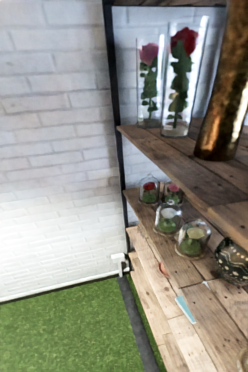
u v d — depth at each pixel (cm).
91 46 57.3
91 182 91.4
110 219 113.5
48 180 85.2
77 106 67.6
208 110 37.3
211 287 51.5
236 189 32.5
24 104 63.1
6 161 74.6
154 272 90.9
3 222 95.1
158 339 118.4
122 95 68.7
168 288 84.1
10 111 63.5
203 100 77.3
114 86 62.9
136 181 98.5
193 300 48.9
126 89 67.9
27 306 147.9
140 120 65.6
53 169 81.8
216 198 30.5
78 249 126.3
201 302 48.3
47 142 73.7
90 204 101.5
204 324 44.2
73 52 57.3
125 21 55.5
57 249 120.8
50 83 61.0
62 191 91.2
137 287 146.9
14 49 53.7
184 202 83.7
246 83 31.7
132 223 121.3
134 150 85.4
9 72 56.8
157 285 85.5
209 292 50.5
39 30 52.3
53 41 54.4
